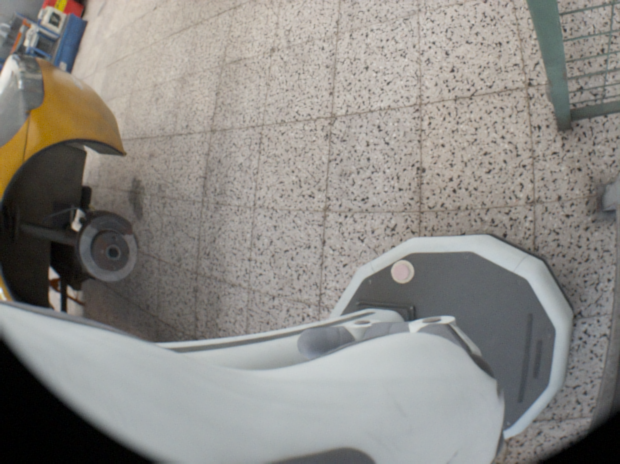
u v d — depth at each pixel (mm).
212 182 1429
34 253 920
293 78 1389
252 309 1113
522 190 843
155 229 1539
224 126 1504
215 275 1252
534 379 459
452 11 1135
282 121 1342
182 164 1577
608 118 780
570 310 541
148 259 1501
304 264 1083
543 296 529
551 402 557
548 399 426
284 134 1315
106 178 1977
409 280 674
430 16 1172
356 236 1033
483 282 599
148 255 1510
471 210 894
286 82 1400
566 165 803
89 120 1021
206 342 354
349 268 1004
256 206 1266
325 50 1354
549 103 882
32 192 987
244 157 1381
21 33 2909
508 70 975
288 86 1388
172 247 1433
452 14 1132
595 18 878
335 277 1014
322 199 1139
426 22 1172
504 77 975
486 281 597
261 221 1231
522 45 976
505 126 927
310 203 1156
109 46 2659
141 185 1718
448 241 672
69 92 1017
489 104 972
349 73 1260
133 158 1847
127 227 1073
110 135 1086
